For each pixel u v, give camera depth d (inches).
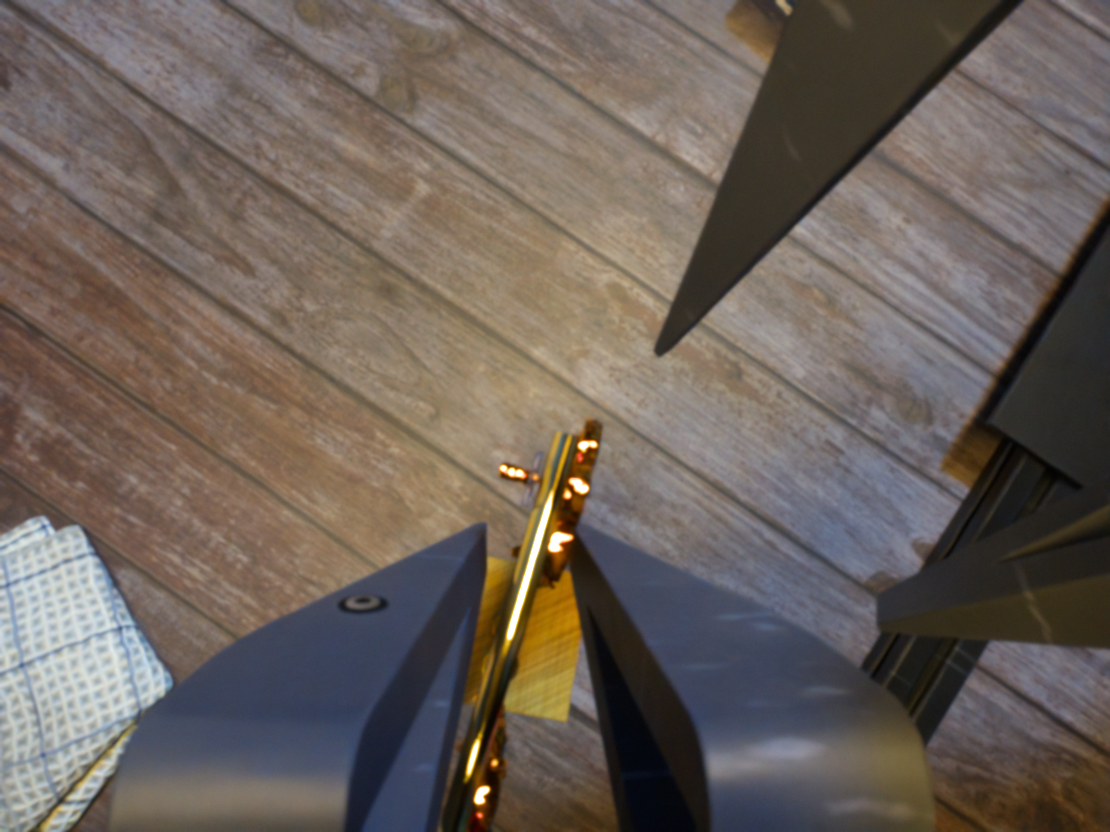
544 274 20.91
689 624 3.66
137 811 2.58
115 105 21.02
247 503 20.04
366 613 3.78
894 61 3.37
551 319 20.78
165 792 2.60
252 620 19.74
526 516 20.22
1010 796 19.87
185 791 2.60
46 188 20.73
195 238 20.71
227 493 20.05
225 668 3.14
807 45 3.53
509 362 20.63
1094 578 3.88
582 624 5.28
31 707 17.78
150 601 19.71
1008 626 4.25
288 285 20.66
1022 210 21.52
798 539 20.38
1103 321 19.35
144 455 20.08
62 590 18.74
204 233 20.73
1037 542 4.50
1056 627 4.09
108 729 17.97
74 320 20.39
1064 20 22.15
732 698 2.94
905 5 3.25
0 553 19.15
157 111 21.04
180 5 21.37
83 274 20.52
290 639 3.44
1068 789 19.93
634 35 21.69
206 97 21.12
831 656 3.27
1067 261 21.40
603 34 21.67
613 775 4.41
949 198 21.49
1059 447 18.98
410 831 3.93
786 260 21.16
